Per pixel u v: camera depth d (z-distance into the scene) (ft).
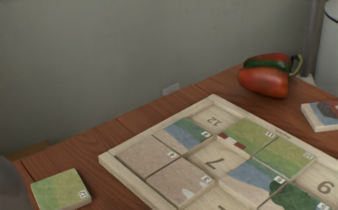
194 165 1.847
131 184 1.730
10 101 3.420
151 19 3.949
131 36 3.894
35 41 3.327
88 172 1.858
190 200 1.650
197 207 1.645
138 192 1.701
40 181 1.768
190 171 1.765
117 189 1.766
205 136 1.953
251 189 1.663
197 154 1.907
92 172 1.857
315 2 3.242
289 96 2.298
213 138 1.970
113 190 1.762
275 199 1.612
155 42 4.104
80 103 3.873
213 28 4.513
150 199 1.655
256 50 5.146
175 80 4.506
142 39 3.989
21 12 3.149
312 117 2.069
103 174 1.845
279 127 2.072
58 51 3.496
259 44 5.131
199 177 1.733
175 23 4.153
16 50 3.260
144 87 4.276
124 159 1.843
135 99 4.273
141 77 4.192
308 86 2.375
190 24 4.282
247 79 2.190
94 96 3.937
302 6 5.346
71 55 3.591
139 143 1.931
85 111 3.949
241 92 2.349
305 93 2.317
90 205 1.695
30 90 3.493
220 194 1.697
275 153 1.835
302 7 5.355
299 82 2.415
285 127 2.070
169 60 4.324
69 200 1.672
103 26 3.660
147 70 4.200
